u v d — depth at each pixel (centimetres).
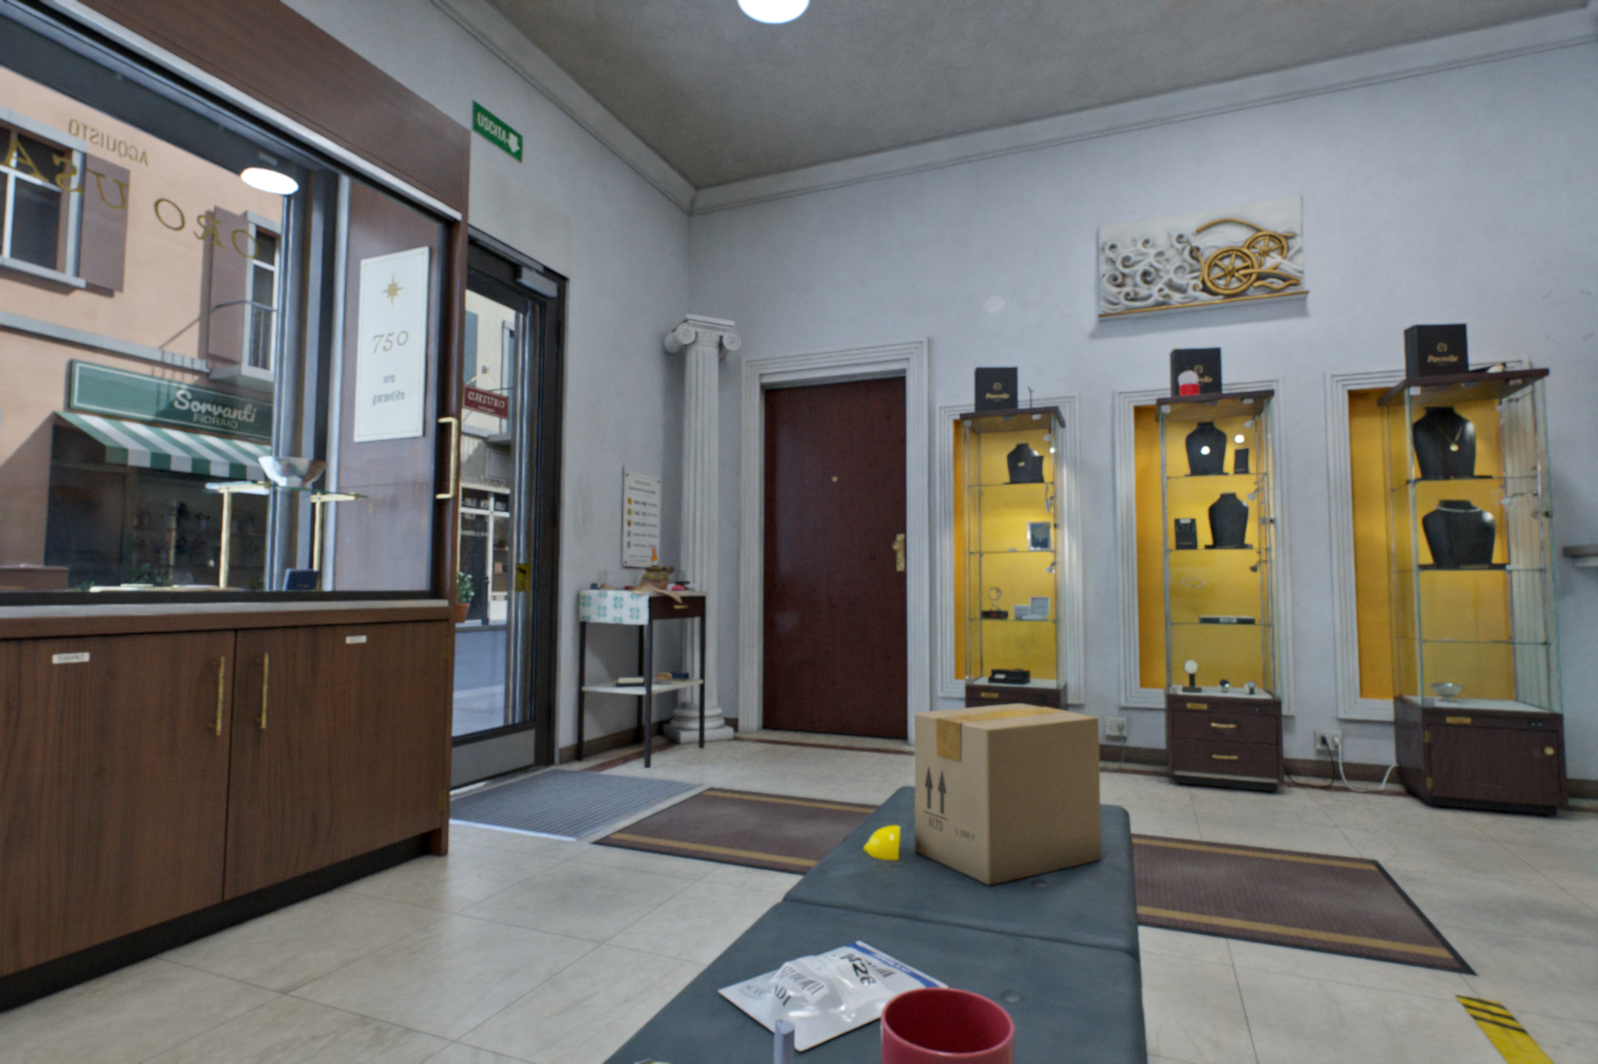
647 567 413.6
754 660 466.7
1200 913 207.9
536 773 360.0
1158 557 398.5
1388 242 363.8
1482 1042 149.8
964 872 104.1
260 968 176.7
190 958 181.3
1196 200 394.8
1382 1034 152.4
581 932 195.8
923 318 443.1
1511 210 347.6
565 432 390.9
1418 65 361.0
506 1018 156.7
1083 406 408.8
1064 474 408.7
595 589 394.3
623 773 362.7
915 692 430.2
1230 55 367.2
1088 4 335.5
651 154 449.0
